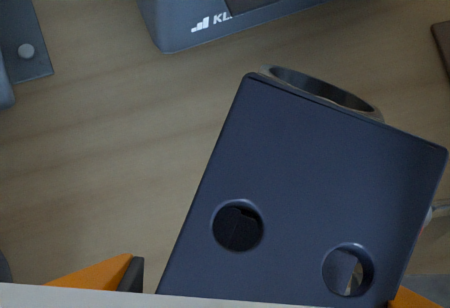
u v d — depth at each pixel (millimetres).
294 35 488
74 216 457
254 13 466
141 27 491
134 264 154
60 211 458
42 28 491
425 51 484
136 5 495
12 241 453
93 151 468
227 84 479
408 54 484
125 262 149
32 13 492
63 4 496
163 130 471
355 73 480
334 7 493
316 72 481
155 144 469
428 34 487
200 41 472
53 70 482
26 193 461
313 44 486
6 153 468
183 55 485
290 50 485
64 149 469
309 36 488
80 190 461
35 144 470
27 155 468
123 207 458
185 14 444
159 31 457
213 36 472
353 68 481
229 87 479
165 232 454
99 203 459
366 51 485
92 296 66
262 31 489
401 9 492
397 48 485
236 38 488
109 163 466
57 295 66
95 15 494
